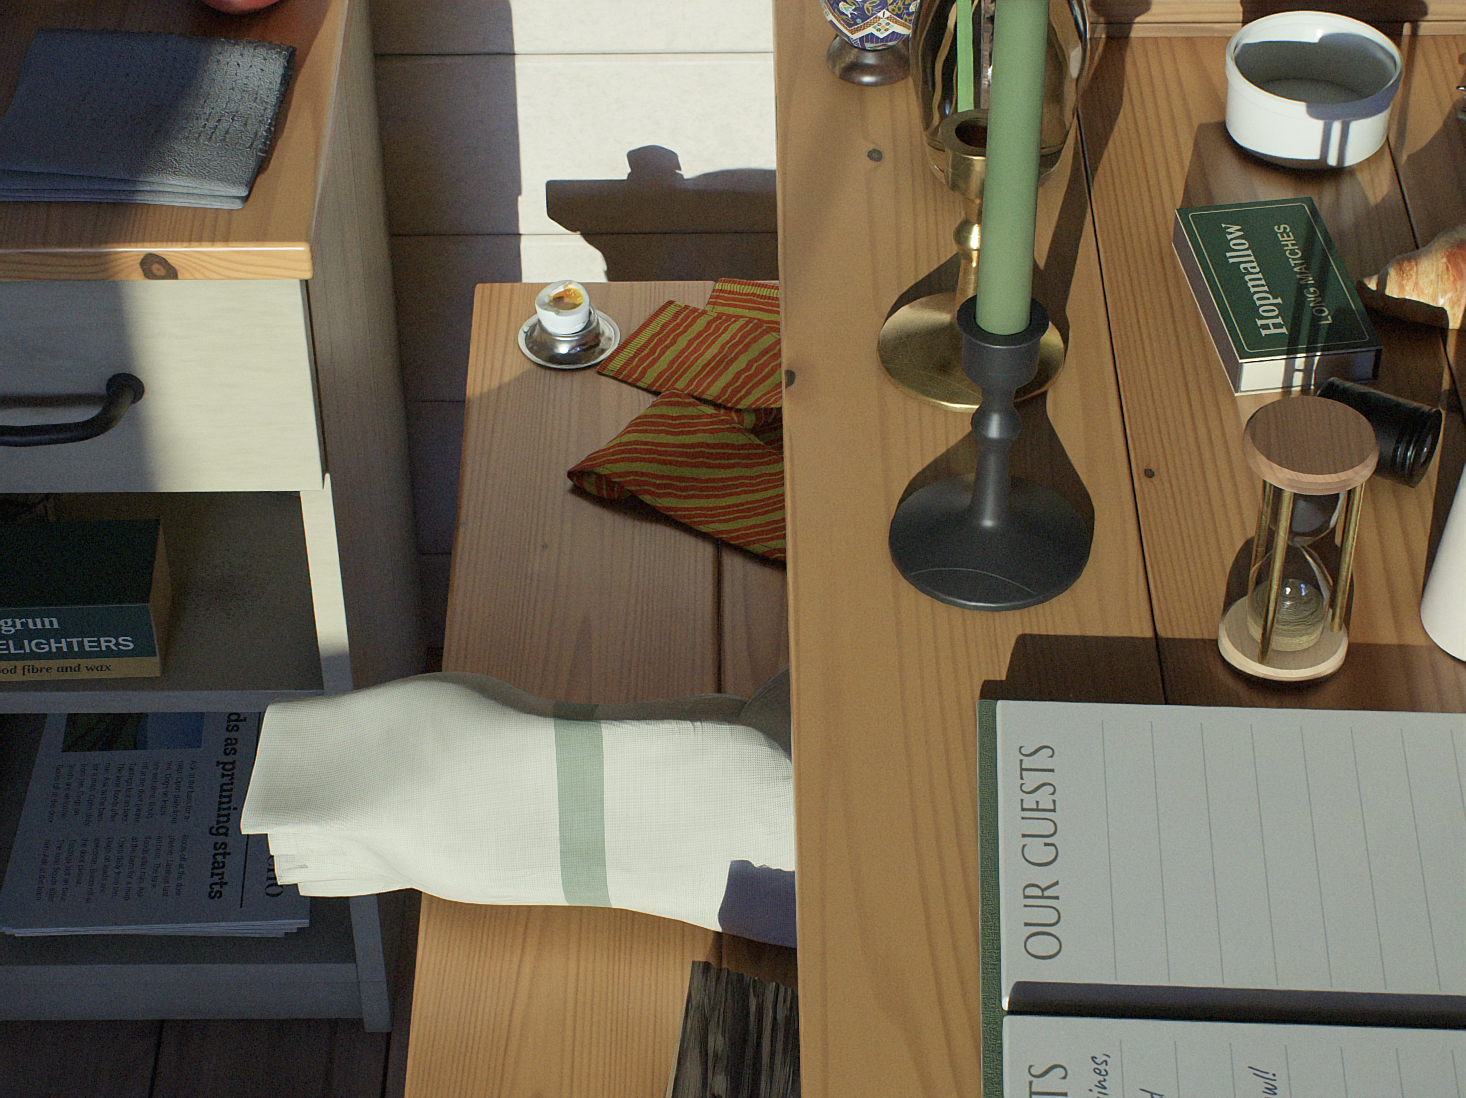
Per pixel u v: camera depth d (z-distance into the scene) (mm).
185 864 2152
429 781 1585
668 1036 1578
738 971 1608
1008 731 1291
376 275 2101
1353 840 1246
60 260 1711
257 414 1792
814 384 1472
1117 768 1276
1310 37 1626
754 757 1590
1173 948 1206
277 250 1707
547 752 1593
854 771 1290
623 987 1601
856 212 1570
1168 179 1589
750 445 1899
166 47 1814
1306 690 1322
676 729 1595
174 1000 2160
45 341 1759
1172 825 1253
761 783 1587
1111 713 1299
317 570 1895
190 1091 2129
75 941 2135
